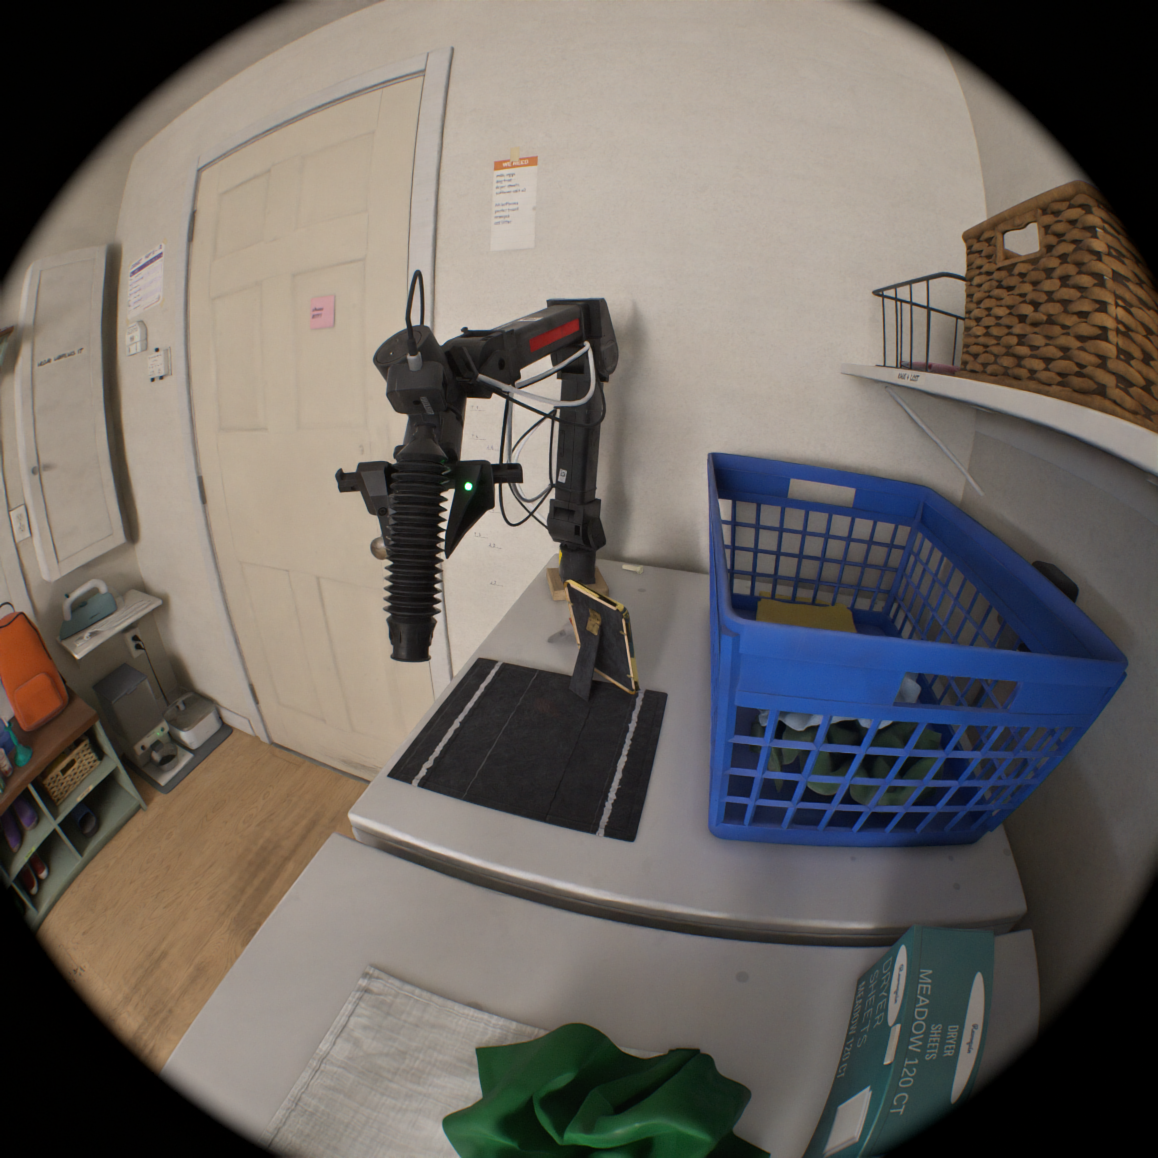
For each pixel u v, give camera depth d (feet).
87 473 3.951
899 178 1.994
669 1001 0.959
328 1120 0.541
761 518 3.137
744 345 2.739
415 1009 0.894
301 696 5.144
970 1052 0.443
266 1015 0.771
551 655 2.335
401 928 1.108
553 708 1.986
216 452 4.099
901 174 1.975
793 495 3.023
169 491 4.523
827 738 1.622
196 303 3.496
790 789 1.586
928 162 1.862
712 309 2.699
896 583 2.508
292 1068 0.654
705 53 1.916
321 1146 0.450
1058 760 1.009
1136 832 0.726
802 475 2.485
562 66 2.156
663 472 3.187
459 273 2.954
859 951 1.019
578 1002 0.960
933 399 2.523
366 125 2.557
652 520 3.334
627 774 1.681
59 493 3.586
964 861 1.217
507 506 3.558
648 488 3.254
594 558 2.841
